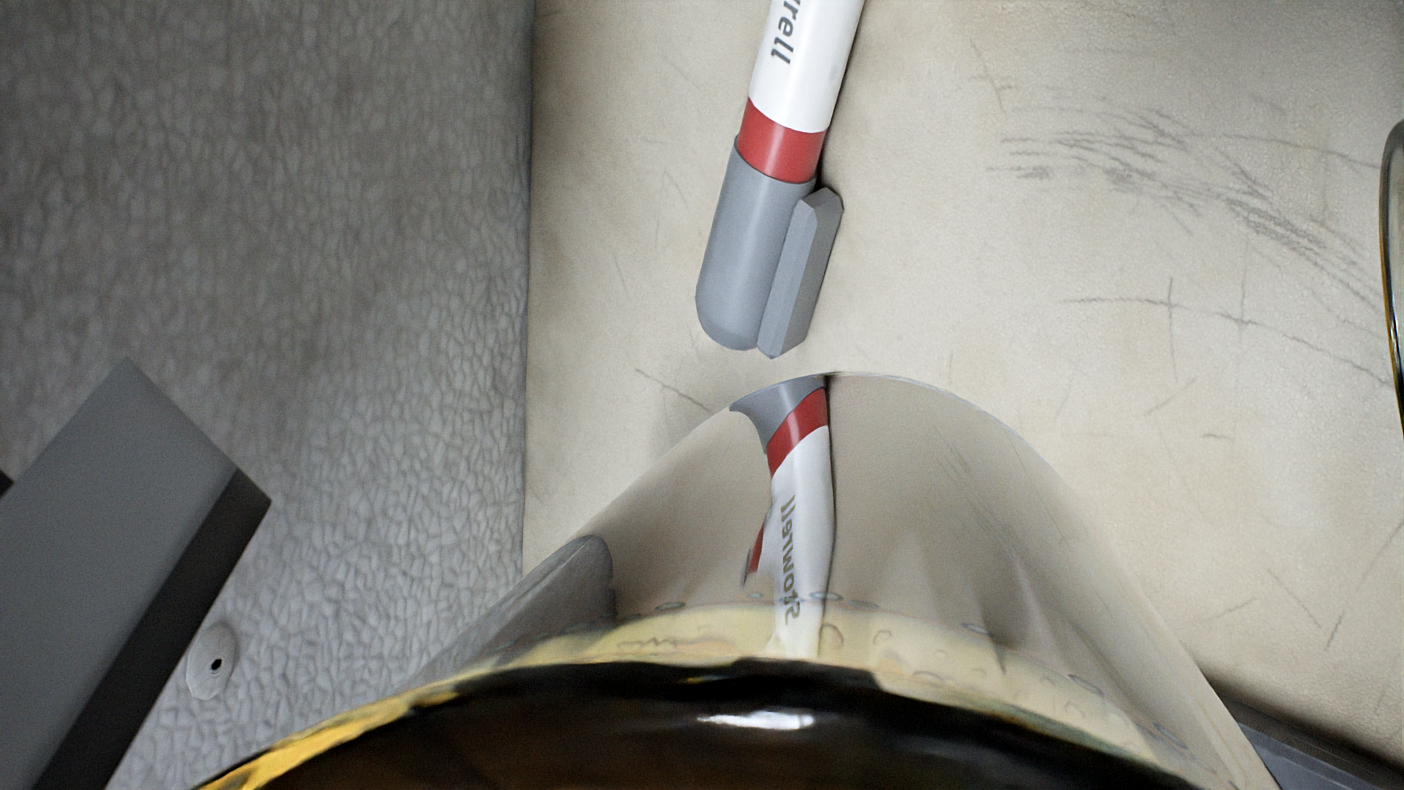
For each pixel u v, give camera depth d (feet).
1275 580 1.148
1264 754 1.169
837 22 1.198
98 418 0.174
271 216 1.243
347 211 1.310
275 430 1.297
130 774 1.249
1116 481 1.205
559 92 1.444
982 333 1.244
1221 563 1.170
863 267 1.295
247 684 1.334
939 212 1.243
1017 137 1.190
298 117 1.244
